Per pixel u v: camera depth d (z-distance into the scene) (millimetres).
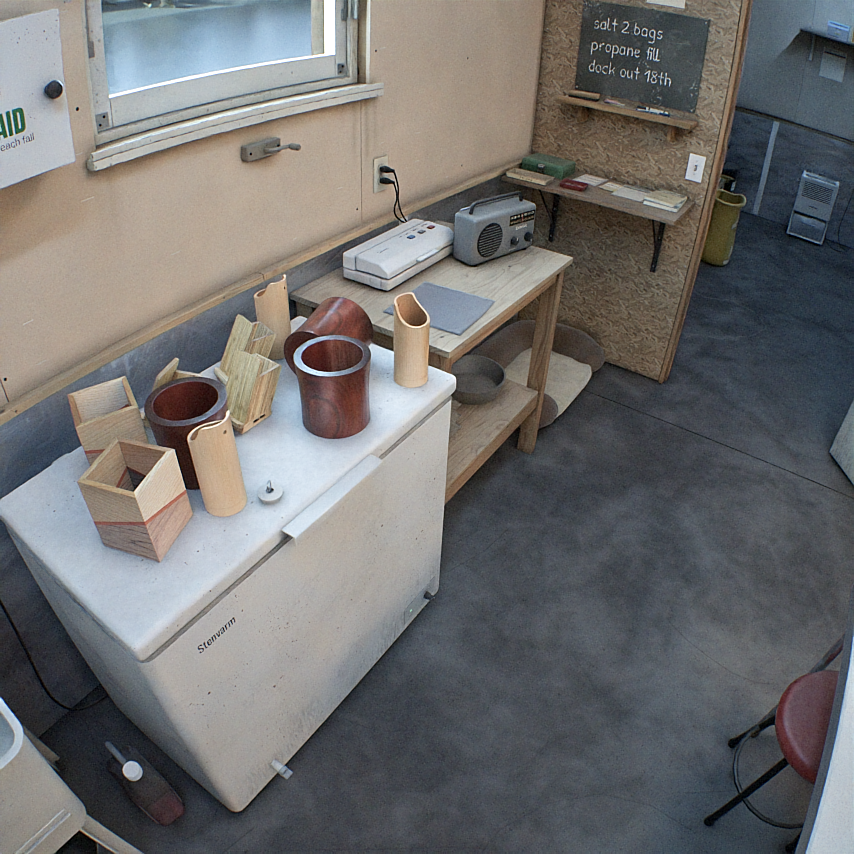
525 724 1680
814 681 1287
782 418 2897
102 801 1387
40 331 1210
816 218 5049
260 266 1713
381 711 1697
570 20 2404
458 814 1466
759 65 4757
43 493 1136
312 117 1643
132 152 1200
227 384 1324
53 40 861
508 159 2689
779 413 2929
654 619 1975
